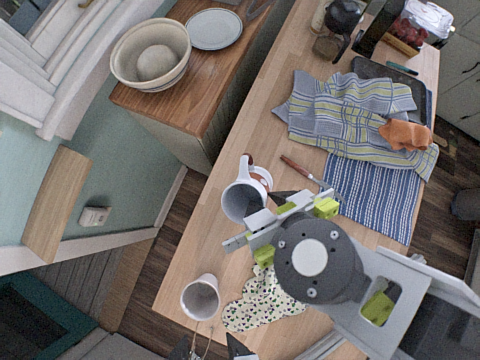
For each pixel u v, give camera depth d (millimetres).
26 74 293
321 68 571
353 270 105
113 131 616
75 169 422
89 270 1329
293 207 254
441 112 1410
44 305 1102
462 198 1302
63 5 315
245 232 262
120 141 670
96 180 625
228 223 500
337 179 514
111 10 400
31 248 392
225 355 1237
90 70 397
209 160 856
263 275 474
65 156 428
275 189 513
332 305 140
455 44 930
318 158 526
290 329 457
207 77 533
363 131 502
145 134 803
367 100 504
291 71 569
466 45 906
